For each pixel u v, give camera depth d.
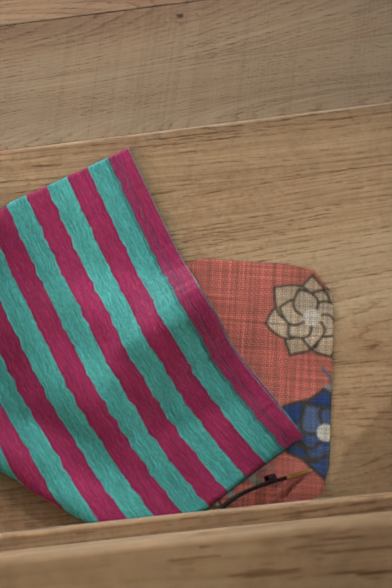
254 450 0.940
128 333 0.936
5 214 0.979
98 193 0.981
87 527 0.473
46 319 0.952
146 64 1.896
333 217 0.972
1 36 1.916
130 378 0.936
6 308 0.958
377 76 1.872
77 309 0.952
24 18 1.919
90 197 0.981
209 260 0.970
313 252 0.969
